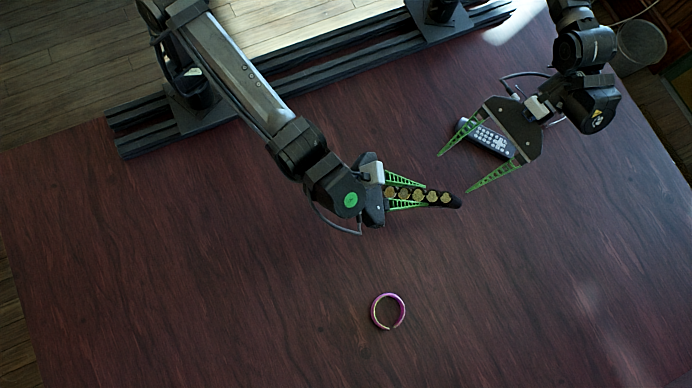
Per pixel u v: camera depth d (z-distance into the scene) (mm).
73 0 2095
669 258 1086
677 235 1104
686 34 2012
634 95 2190
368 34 1157
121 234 1002
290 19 2155
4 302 1713
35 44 2019
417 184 865
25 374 1650
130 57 2037
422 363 976
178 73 904
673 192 1136
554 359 999
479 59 1199
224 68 649
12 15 2050
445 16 1137
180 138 1063
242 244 1016
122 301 963
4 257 1759
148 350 940
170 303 970
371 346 977
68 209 1007
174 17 625
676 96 2202
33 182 1018
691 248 1097
